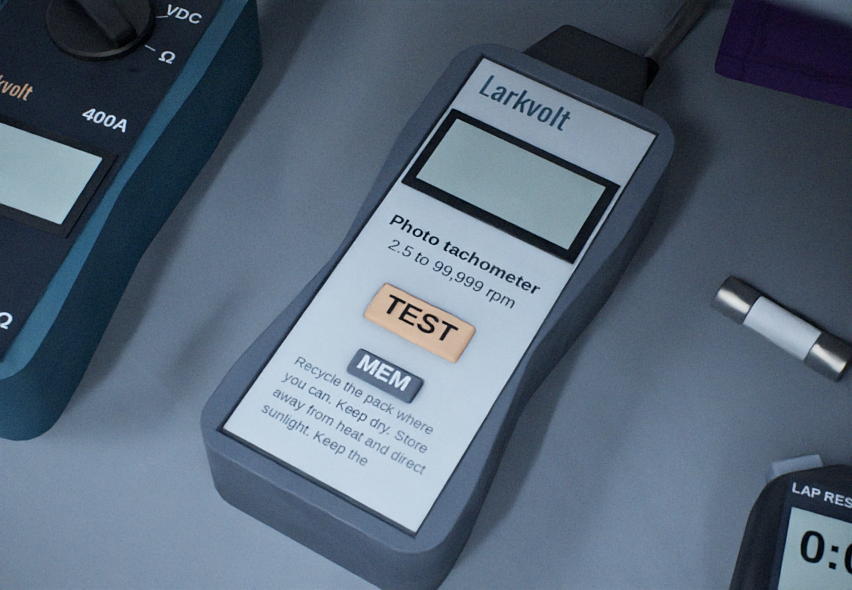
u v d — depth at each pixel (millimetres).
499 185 382
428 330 359
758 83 440
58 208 374
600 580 362
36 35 403
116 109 391
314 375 354
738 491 375
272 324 360
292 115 432
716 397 388
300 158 424
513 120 394
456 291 367
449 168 385
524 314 364
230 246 409
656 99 438
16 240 370
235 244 409
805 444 382
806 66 444
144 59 400
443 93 397
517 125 393
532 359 359
